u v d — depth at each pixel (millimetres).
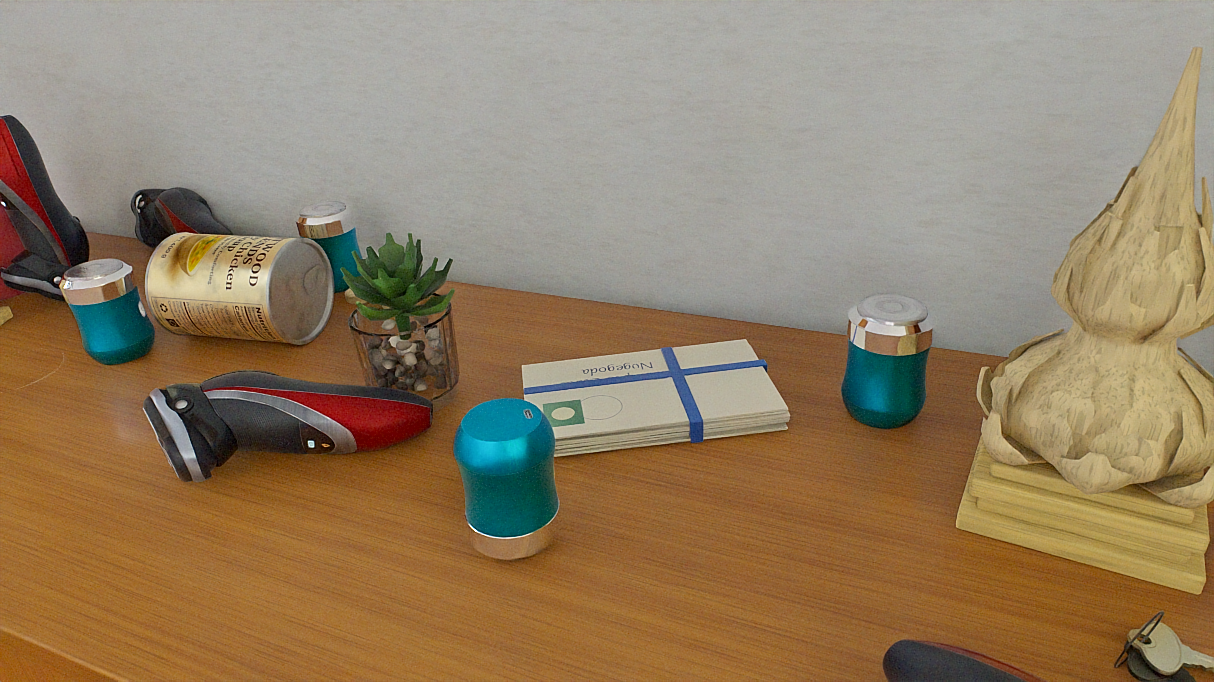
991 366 553
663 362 553
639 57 605
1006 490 396
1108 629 355
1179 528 365
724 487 456
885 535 415
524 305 682
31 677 433
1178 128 325
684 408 501
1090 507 380
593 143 652
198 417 470
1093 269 352
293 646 374
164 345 655
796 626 367
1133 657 337
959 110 534
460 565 414
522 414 400
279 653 371
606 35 608
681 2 575
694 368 542
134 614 397
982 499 408
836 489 449
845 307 628
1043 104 513
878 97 551
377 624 382
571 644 365
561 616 380
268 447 490
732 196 625
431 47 673
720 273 658
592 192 673
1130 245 340
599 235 688
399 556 422
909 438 486
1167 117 327
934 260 584
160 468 504
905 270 596
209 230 790
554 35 624
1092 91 499
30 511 474
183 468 461
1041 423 373
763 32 562
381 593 400
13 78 904
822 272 623
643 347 605
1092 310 356
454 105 689
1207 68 472
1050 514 390
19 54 882
